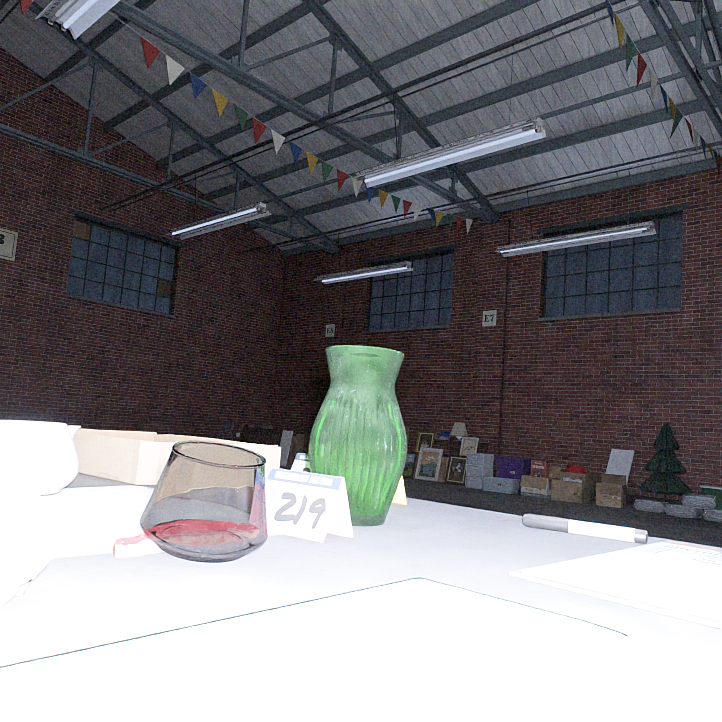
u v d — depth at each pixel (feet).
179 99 37.807
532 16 26.479
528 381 37.144
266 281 52.433
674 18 19.832
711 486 27.042
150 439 4.341
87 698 0.690
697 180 32.185
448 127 34.151
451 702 0.751
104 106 40.453
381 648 0.916
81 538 1.596
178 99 37.831
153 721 0.649
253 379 51.240
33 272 38.634
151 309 45.105
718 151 30.887
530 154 33.743
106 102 39.986
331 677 0.796
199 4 30.466
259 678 0.777
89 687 0.718
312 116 27.758
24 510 1.033
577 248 36.693
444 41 28.211
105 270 42.551
